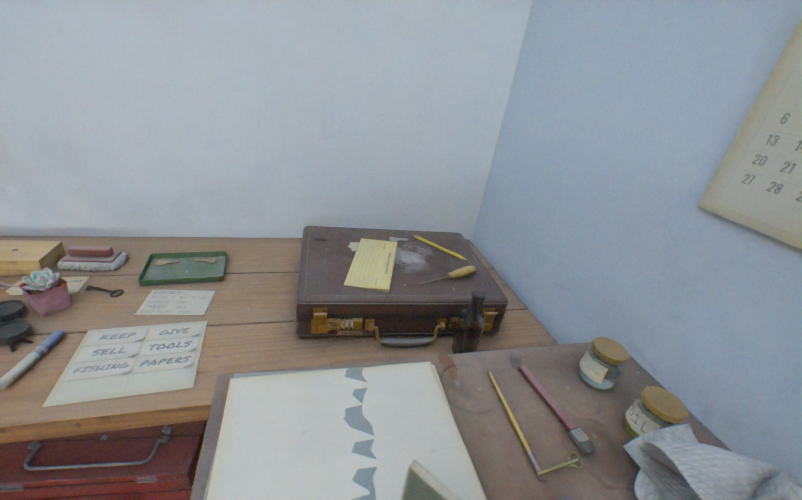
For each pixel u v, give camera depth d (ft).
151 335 2.247
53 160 2.820
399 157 3.482
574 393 1.866
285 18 2.741
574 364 2.057
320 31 2.835
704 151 1.807
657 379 2.042
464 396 1.754
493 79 3.339
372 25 2.900
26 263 2.538
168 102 2.819
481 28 3.105
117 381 1.939
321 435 1.401
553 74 2.854
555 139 2.833
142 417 1.836
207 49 2.717
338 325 2.376
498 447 1.542
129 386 1.923
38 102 2.628
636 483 1.445
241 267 3.029
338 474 1.283
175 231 3.308
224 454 1.290
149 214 3.183
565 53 2.728
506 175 3.484
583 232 2.561
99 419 1.778
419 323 2.496
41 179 2.861
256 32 2.739
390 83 3.142
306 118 3.114
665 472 1.476
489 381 1.859
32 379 1.887
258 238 3.493
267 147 3.151
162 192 3.122
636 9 2.164
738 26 1.669
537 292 3.044
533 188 3.093
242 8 2.650
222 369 2.103
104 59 2.601
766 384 1.572
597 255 2.444
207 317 2.459
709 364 1.787
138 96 2.754
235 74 2.836
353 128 3.249
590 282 2.502
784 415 1.514
